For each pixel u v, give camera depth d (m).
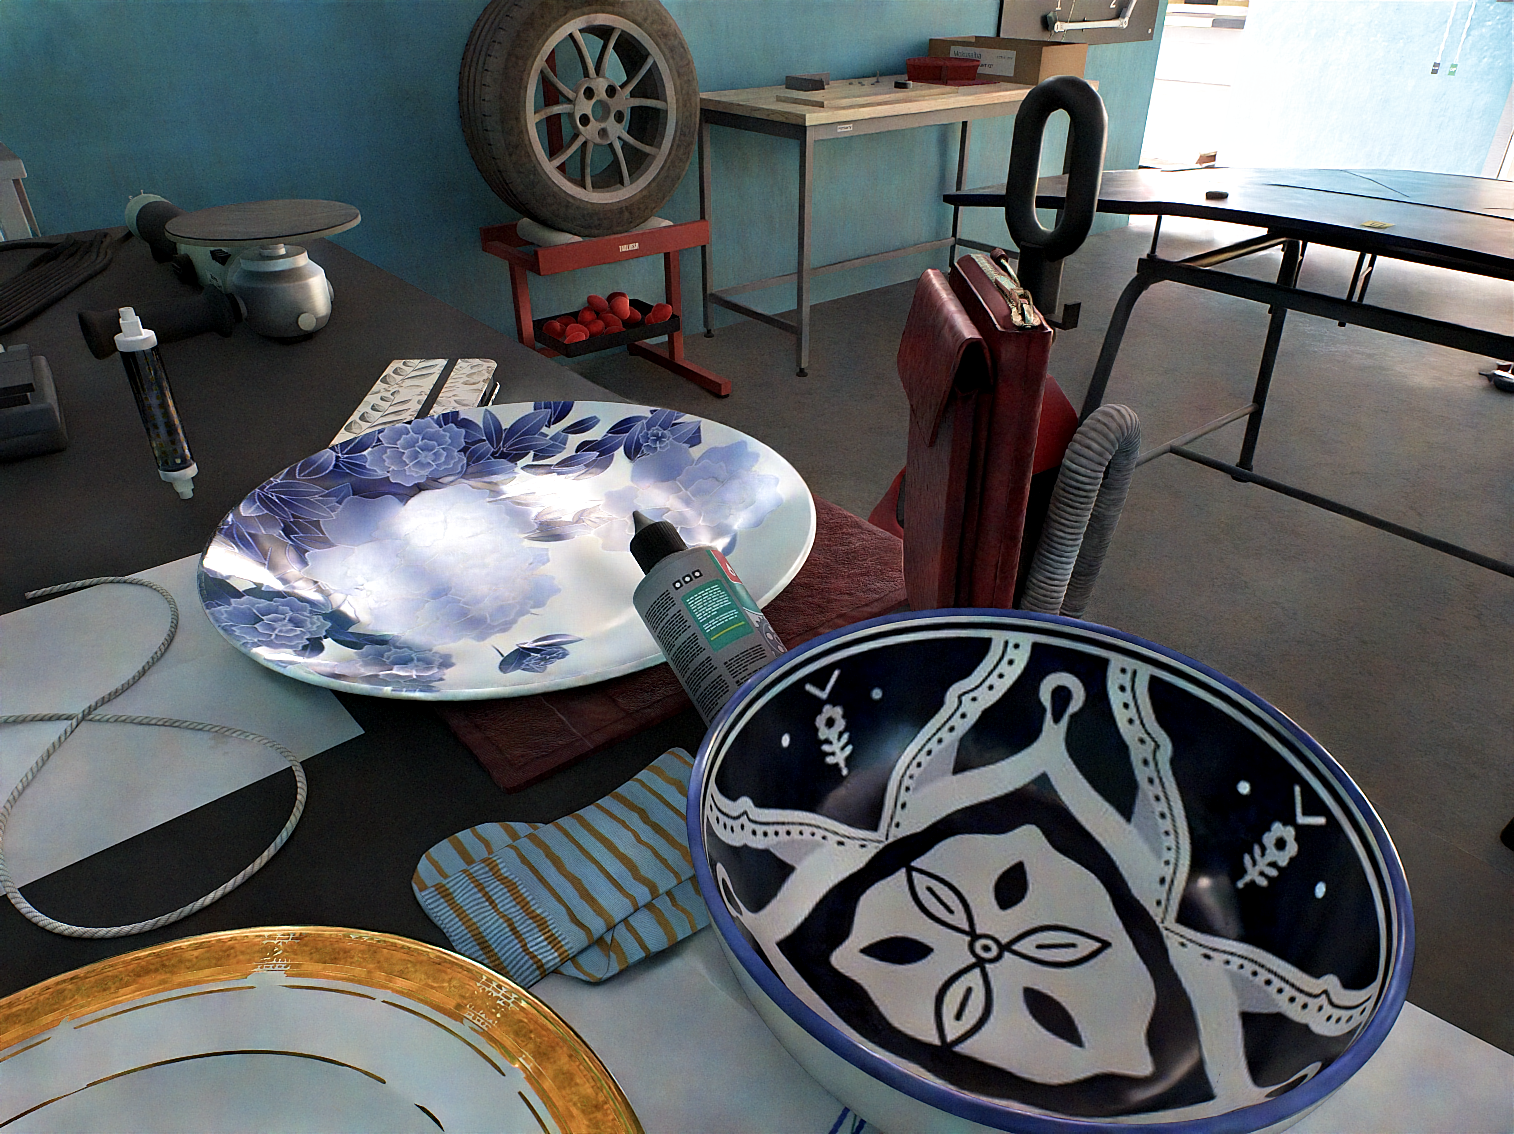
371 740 0.435
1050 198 1.769
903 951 0.329
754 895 0.323
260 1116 0.287
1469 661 1.995
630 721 0.440
